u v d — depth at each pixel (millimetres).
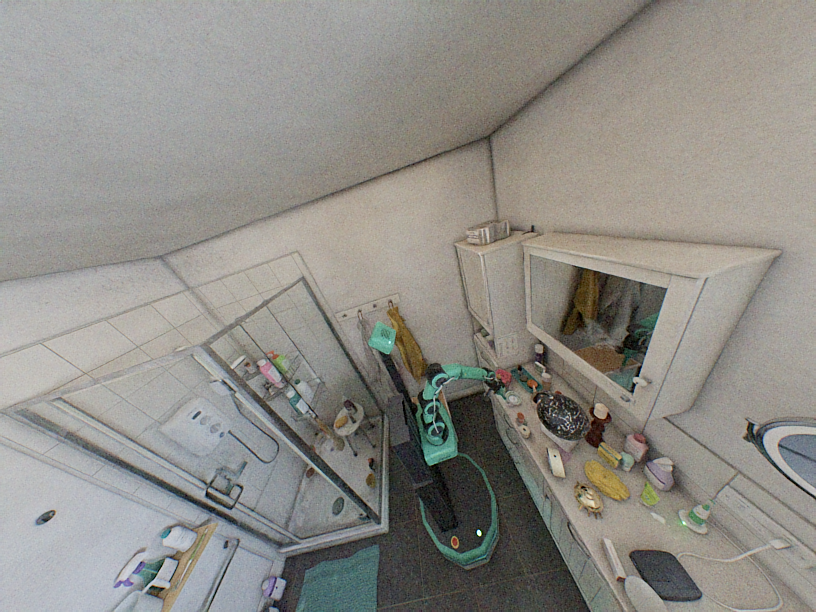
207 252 1344
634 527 699
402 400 981
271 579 1296
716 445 601
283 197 975
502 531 1280
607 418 832
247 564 1256
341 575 1321
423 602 1139
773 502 516
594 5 402
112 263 1092
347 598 1230
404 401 991
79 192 423
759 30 352
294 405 1075
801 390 427
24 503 700
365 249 1422
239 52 260
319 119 460
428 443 974
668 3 434
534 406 1157
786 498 497
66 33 191
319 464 1012
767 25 344
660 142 513
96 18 188
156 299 1237
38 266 760
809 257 373
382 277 1525
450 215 1369
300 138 511
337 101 420
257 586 1270
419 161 1214
